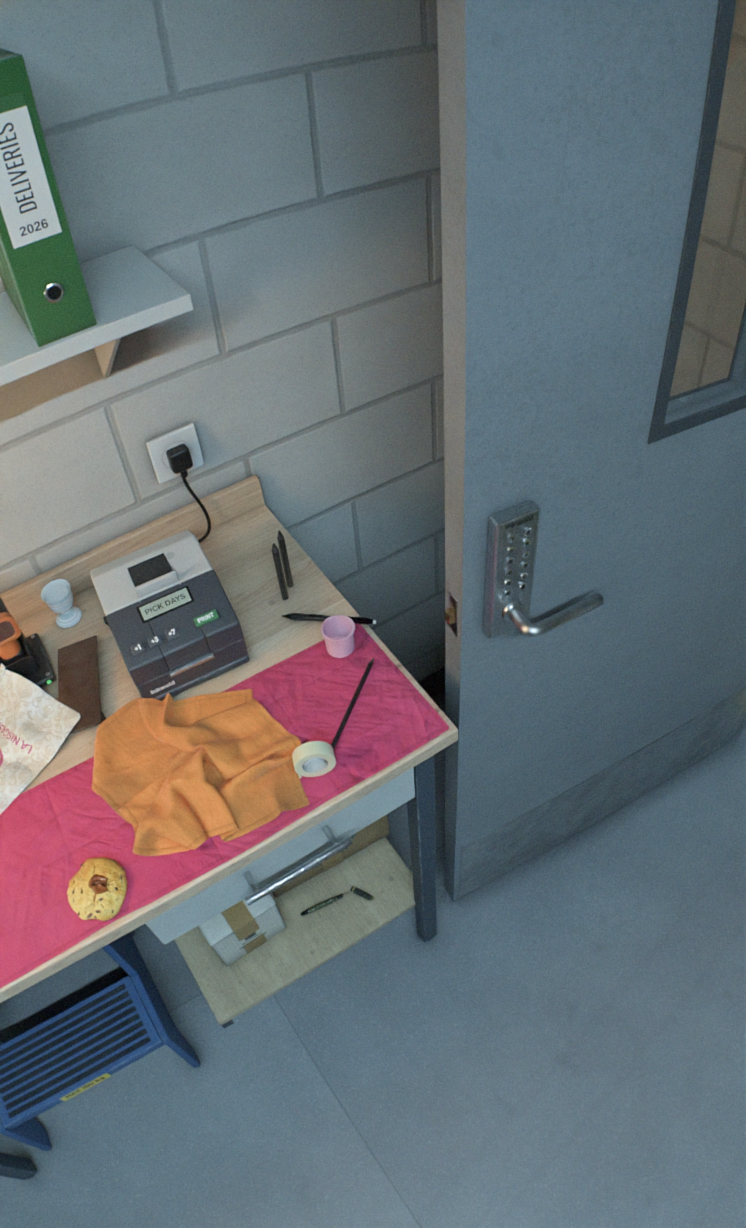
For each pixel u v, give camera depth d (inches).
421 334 54.79
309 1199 54.38
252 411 50.84
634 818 76.01
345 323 50.56
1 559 46.36
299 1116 58.91
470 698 47.30
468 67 21.86
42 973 34.23
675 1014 62.84
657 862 72.68
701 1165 54.17
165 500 51.21
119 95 33.66
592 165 26.40
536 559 41.10
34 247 28.92
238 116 37.71
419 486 64.87
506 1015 64.01
